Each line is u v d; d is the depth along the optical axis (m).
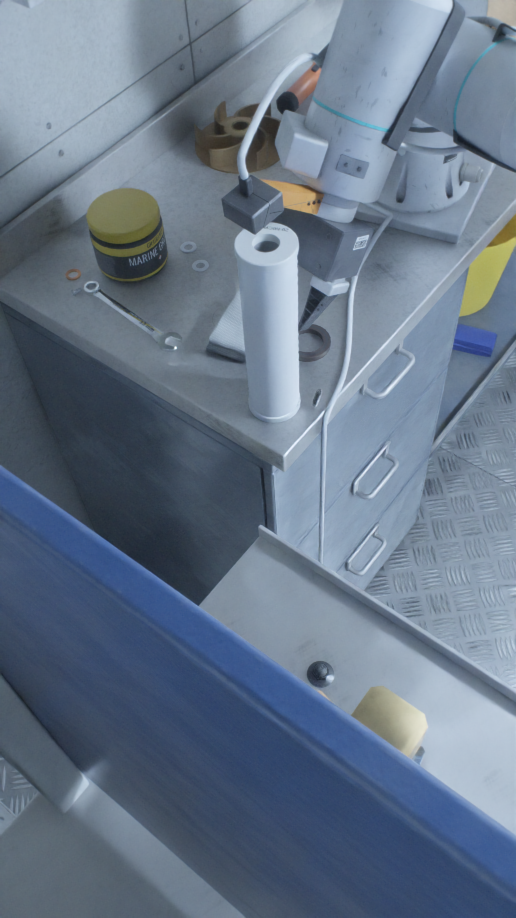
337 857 0.256
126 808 0.751
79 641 0.285
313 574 0.964
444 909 0.211
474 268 1.970
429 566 1.944
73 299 1.184
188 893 0.783
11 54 1.071
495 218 1.238
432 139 1.149
